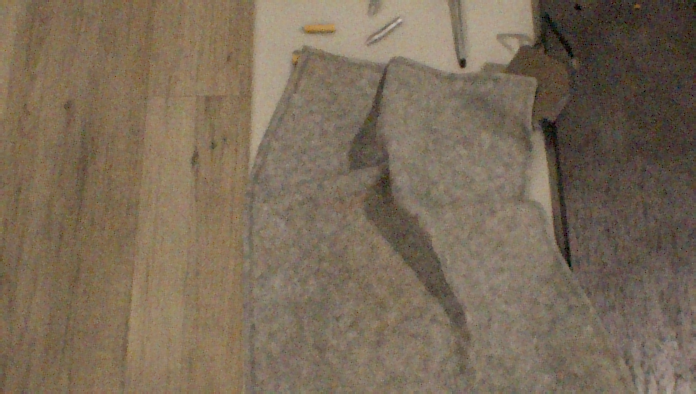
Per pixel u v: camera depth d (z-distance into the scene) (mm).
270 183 796
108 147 1622
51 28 1712
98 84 1670
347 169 804
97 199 1584
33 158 1611
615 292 758
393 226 771
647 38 853
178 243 1557
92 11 1728
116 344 1489
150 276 1534
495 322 758
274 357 743
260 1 878
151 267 1540
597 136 813
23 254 1544
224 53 1700
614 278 763
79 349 1485
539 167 817
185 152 1622
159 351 1487
